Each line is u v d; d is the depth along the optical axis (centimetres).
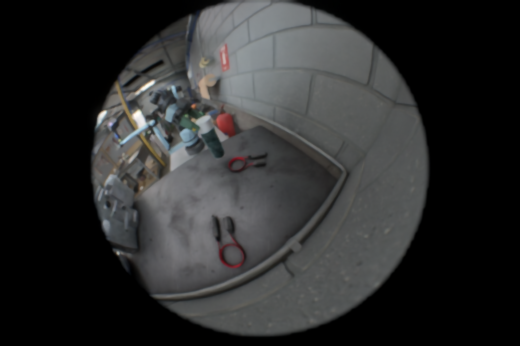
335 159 34.3
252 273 13.2
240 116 87.6
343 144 28.2
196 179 39.2
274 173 39.7
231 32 22.8
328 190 33.1
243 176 39.5
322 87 22.5
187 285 10.7
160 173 171.5
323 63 15.7
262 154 44.6
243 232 26.1
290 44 16.9
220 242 23.7
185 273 14.0
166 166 185.7
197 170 42.5
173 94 33.5
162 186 36.5
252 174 39.9
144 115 327.0
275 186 36.0
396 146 5.0
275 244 23.4
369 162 15.0
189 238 23.1
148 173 149.0
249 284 11.2
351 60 8.2
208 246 22.4
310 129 37.8
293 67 24.6
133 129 79.3
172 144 252.2
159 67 120.7
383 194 5.4
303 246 16.2
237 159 45.6
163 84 304.8
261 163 41.3
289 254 17.4
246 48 29.8
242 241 24.2
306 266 8.6
